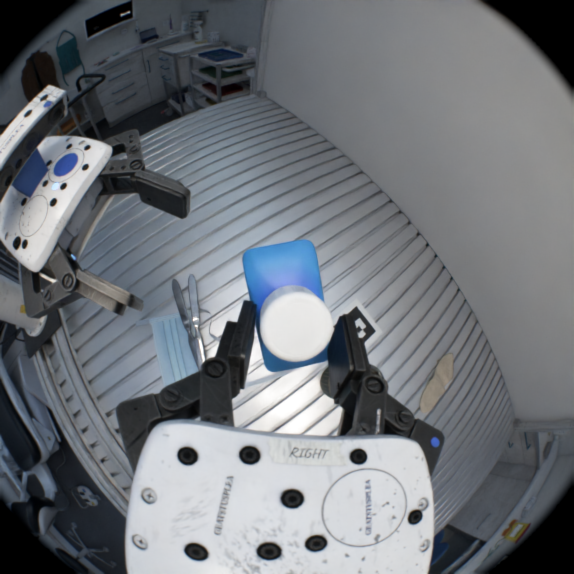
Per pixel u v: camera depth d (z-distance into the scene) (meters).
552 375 0.279
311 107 0.615
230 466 0.052
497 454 0.401
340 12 0.254
